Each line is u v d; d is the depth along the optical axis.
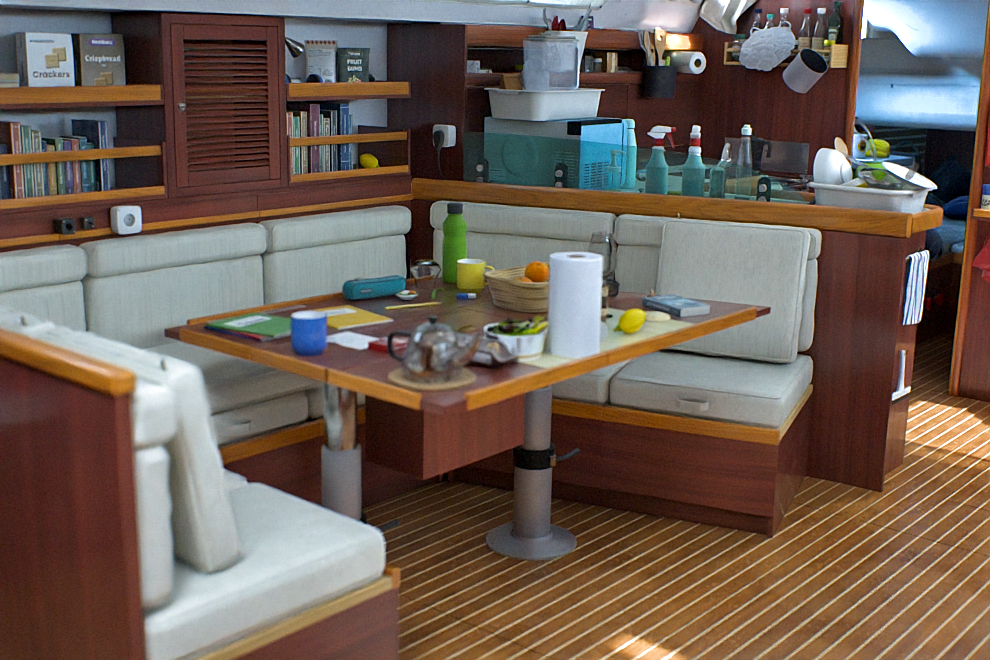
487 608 3.122
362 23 4.598
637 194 4.195
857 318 3.952
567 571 3.354
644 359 3.910
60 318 3.415
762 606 3.161
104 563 2.054
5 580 2.321
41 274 3.334
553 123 4.361
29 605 2.270
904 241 3.815
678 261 3.951
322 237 4.104
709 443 3.612
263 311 3.238
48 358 2.054
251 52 3.896
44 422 2.115
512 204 4.389
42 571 2.212
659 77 5.259
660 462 3.688
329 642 2.414
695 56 5.430
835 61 5.165
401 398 2.487
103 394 1.967
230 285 3.855
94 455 2.018
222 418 3.284
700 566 3.402
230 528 2.244
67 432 2.066
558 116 4.408
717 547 3.536
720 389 3.604
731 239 3.884
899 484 4.084
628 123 4.616
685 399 3.637
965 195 7.865
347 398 2.829
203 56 4.064
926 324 6.147
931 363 5.713
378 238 4.347
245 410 3.344
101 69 3.639
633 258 4.151
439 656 2.870
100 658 2.119
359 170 4.331
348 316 3.176
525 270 3.409
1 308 2.564
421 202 4.539
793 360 3.841
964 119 6.151
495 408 3.154
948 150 8.381
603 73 5.135
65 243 3.491
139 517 2.037
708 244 3.912
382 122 4.763
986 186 4.858
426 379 2.548
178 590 2.190
